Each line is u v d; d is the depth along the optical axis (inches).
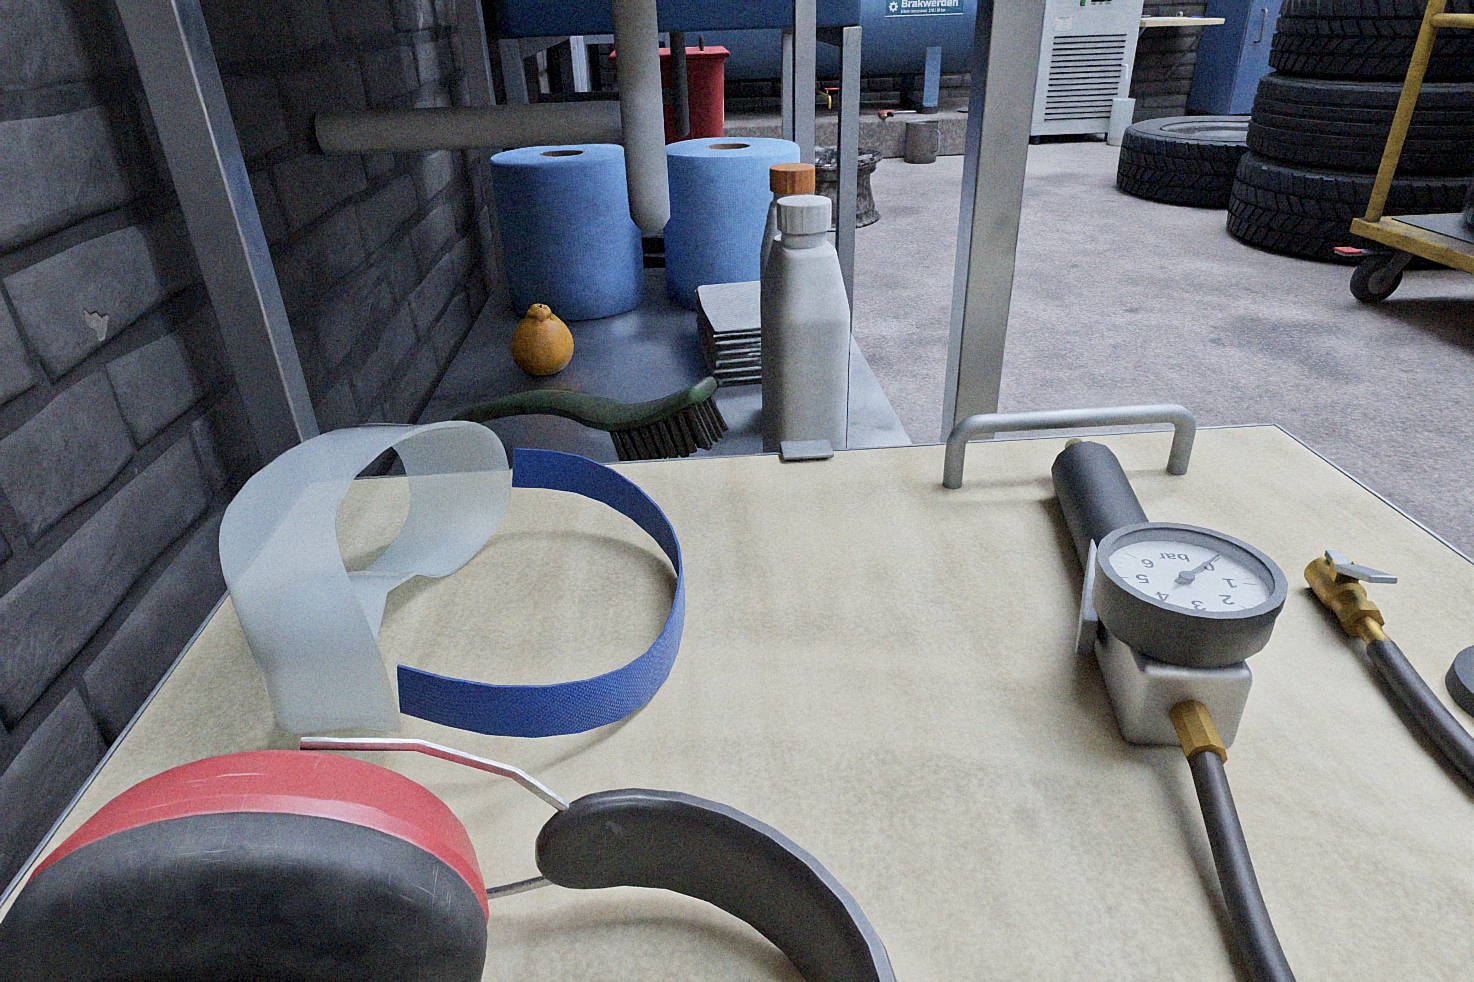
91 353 18.73
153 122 21.25
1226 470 18.76
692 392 29.37
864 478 18.91
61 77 18.24
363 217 35.16
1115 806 11.19
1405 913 9.81
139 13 18.42
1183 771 11.66
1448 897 9.96
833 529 17.15
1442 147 76.90
